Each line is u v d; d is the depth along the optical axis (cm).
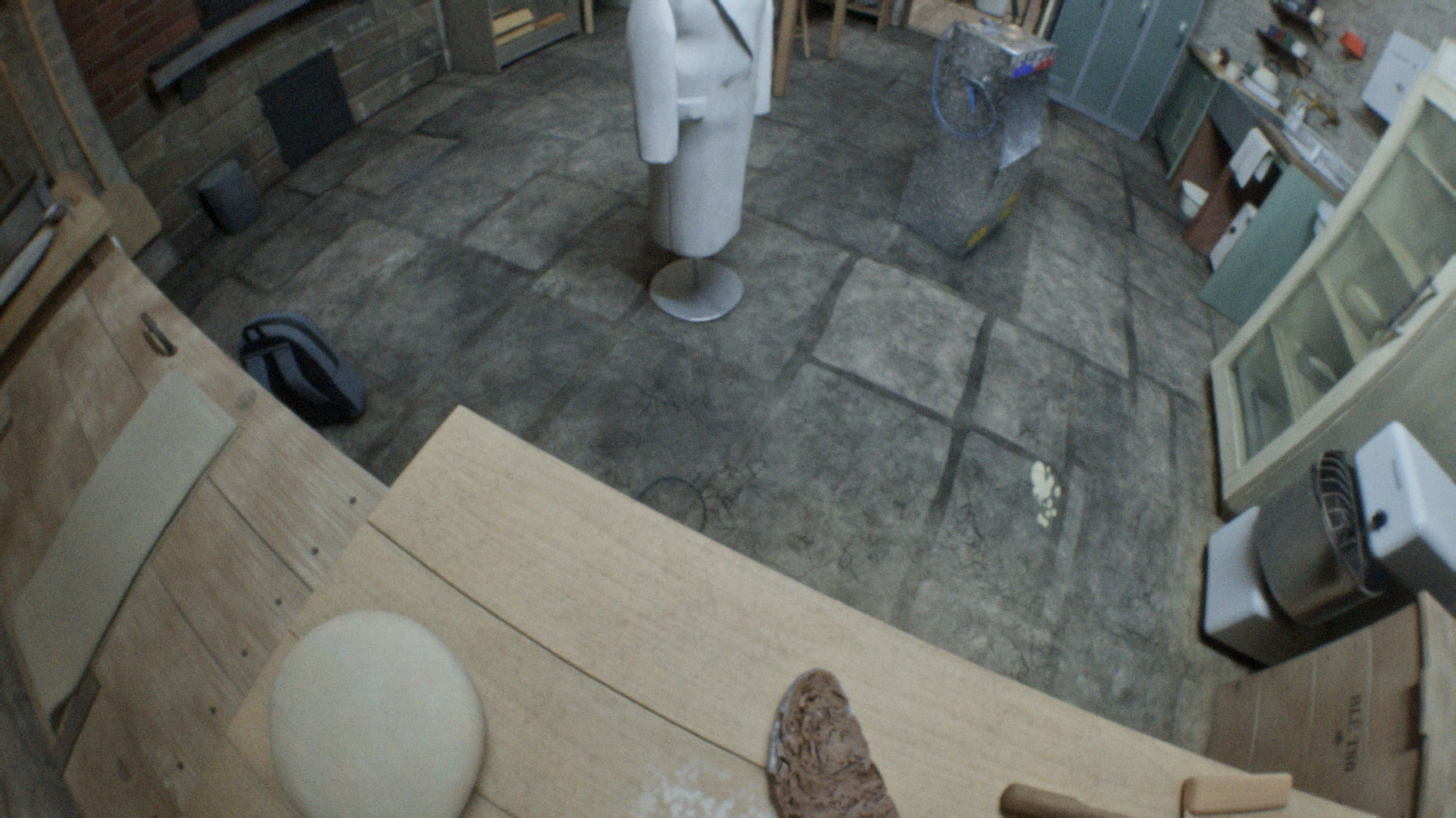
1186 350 187.0
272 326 108.5
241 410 48.6
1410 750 40.9
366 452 139.1
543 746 31.2
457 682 29.3
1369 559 83.6
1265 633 103.7
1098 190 249.8
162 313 56.2
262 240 189.2
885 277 187.3
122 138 119.8
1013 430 156.9
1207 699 113.5
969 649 122.3
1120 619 126.6
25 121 65.9
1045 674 119.3
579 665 34.2
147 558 38.1
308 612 33.7
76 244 57.7
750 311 173.3
